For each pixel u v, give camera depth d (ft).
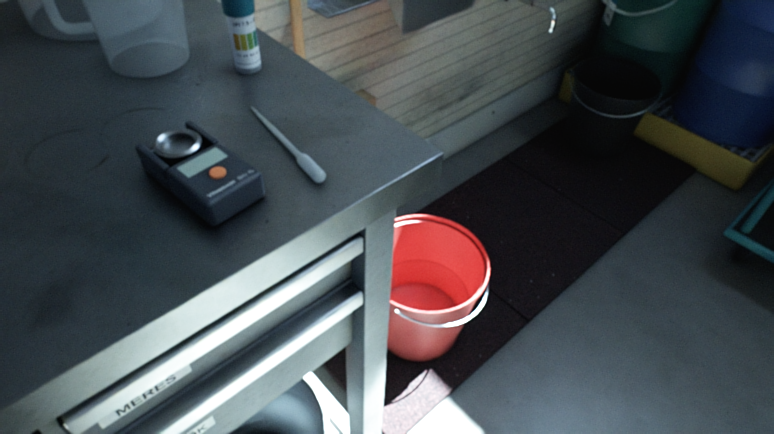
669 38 6.129
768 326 4.858
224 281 1.352
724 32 5.617
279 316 1.957
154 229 1.460
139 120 1.809
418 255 4.616
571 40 7.014
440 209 5.691
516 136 6.774
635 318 4.868
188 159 1.522
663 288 5.126
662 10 5.939
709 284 5.181
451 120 6.081
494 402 4.248
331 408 3.658
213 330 1.623
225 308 1.415
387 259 2.103
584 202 5.850
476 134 6.579
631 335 4.738
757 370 4.536
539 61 6.731
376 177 1.646
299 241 1.475
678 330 4.793
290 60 2.127
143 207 1.518
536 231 5.511
